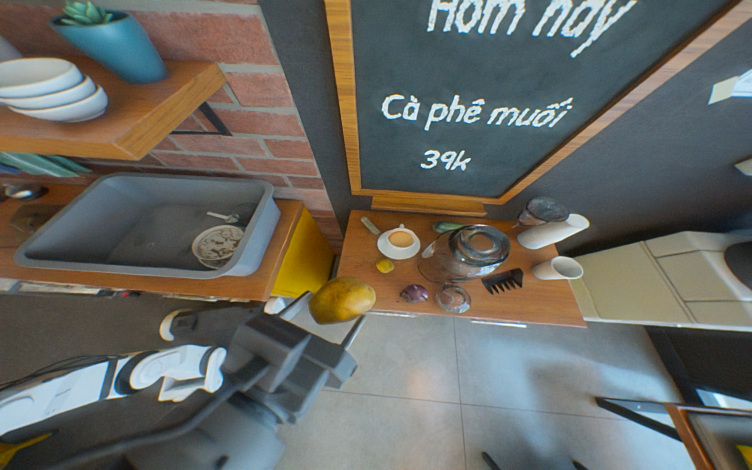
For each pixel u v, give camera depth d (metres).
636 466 0.974
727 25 0.225
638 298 0.699
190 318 1.113
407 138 0.420
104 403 1.074
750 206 0.559
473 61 0.283
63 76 0.195
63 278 0.571
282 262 0.640
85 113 0.219
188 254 0.610
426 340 1.247
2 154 0.511
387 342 1.239
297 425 1.037
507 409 1.079
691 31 0.238
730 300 0.525
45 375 0.537
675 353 1.154
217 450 0.119
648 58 0.265
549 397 1.108
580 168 0.475
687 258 0.601
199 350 0.908
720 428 0.738
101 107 0.227
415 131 0.402
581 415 1.070
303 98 0.366
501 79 0.302
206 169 0.606
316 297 0.267
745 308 0.499
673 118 0.346
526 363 1.189
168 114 0.260
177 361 0.750
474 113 0.356
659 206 0.594
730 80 0.288
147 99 0.256
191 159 0.563
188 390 0.853
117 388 0.597
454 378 1.148
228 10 0.263
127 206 0.637
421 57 0.284
